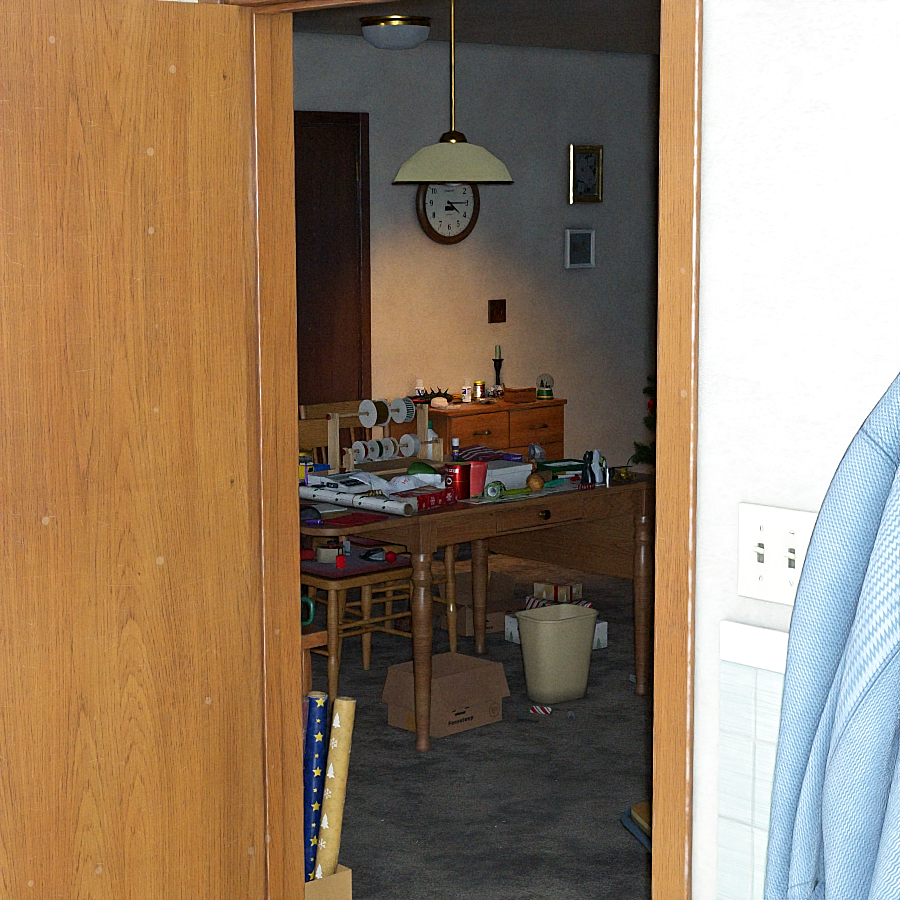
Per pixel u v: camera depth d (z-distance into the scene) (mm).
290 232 3143
